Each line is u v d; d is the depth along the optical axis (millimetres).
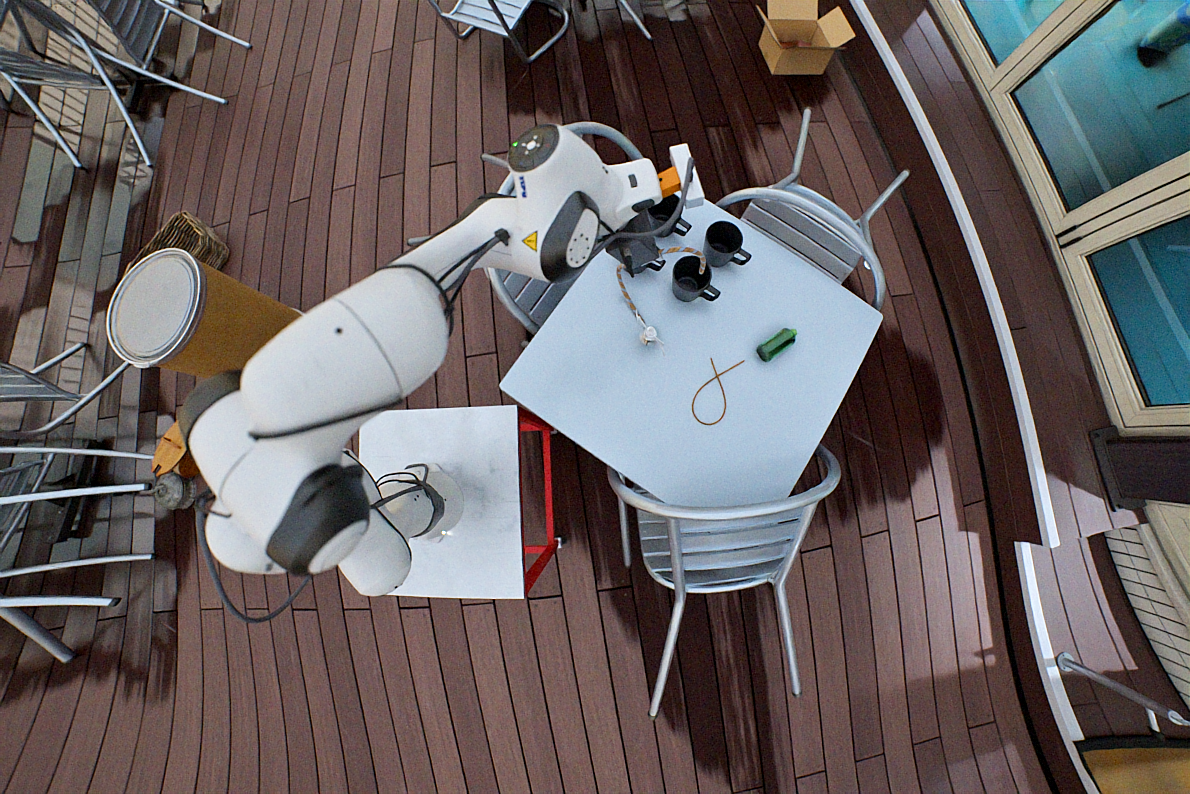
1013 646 1462
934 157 1642
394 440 983
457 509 929
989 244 1544
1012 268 1522
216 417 308
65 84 1816
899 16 1818
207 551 350
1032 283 1509
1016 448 1445
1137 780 1253
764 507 774
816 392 974
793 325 1006
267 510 296
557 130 441
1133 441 1266
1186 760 1265
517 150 453
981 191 1597
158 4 1935
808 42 2066
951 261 1691
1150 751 1266
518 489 960
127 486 1194
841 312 1012
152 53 1894
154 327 1107
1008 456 1489
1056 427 1386
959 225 1598
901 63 1744
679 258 1041
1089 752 1262
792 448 949
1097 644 1341
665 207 1032
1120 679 1317
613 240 620
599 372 987
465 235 507
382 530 603
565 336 1005
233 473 297
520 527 944
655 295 1023
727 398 973
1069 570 1400
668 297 1022
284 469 305
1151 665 1327
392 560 591
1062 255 1500
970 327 1640
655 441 956
